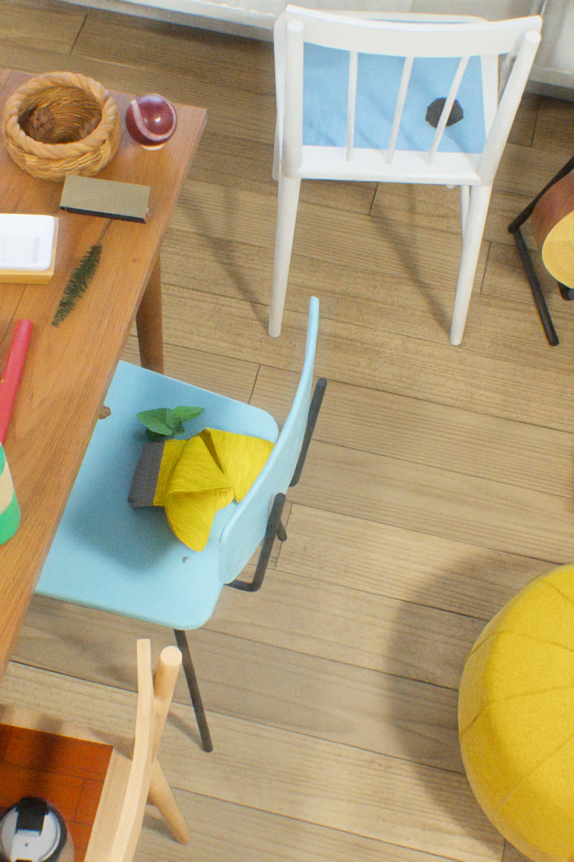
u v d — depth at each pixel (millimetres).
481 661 2069
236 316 2725
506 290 2774
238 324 2715
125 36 3122
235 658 2352
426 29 2014
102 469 2025
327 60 2470
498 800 2037
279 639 2372
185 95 3031
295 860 2179
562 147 2979
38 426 1724
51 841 1583
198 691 2122
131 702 2307
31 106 1981
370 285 2772
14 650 2350
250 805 2223
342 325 2720
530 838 2021
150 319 2321
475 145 2373
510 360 2686
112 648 2356
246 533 1687
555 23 2760
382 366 2671
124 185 1860
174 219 2849
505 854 2192
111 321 1810
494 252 2824
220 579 1722
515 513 2511
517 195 2905
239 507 1622
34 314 1813
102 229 1890
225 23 3107
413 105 2418
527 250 2829
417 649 2369
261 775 2248
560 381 2663
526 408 2629
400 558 2458
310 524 2489
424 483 2539
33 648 2353
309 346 1744
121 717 2293
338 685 2332
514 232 2834
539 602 2060
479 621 2399
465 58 2065
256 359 2673
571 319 2741
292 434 1704
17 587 1609
